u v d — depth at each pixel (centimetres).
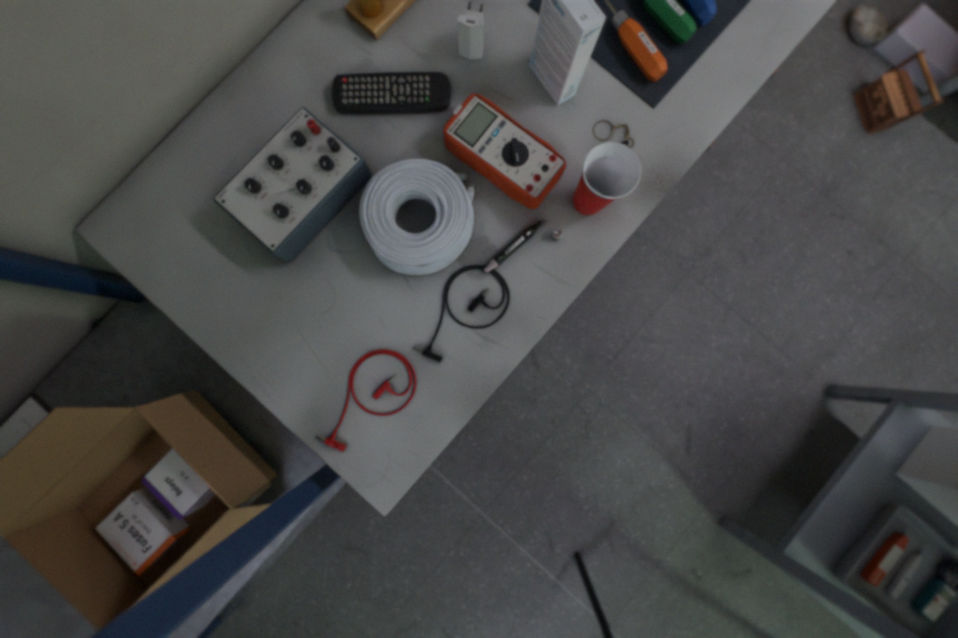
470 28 59.9
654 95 65.6
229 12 59.6
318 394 61.6
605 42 66.2
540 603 145.1
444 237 57.8
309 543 146.1
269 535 48.8
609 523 147.5
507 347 62.4
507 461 149.0
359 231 63.7
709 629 144.8
